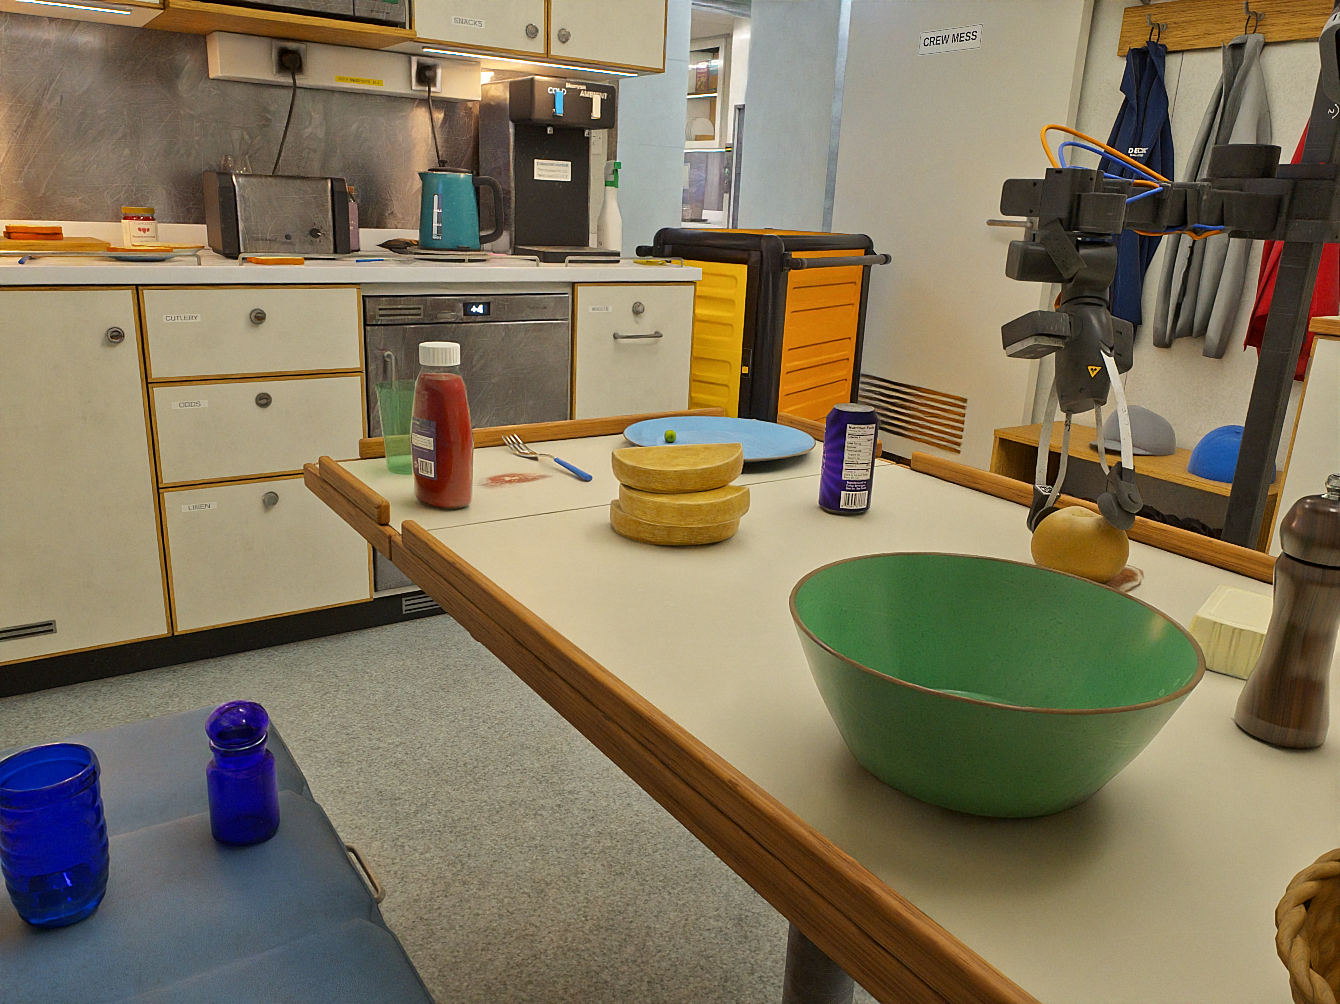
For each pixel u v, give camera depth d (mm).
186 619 2268
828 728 688
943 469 1333
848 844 564
